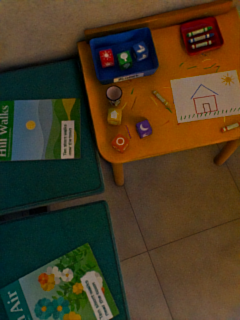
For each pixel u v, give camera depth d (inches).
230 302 58.07
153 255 60.47
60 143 47.99
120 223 62.17
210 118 45.90
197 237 60.98
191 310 57.96
